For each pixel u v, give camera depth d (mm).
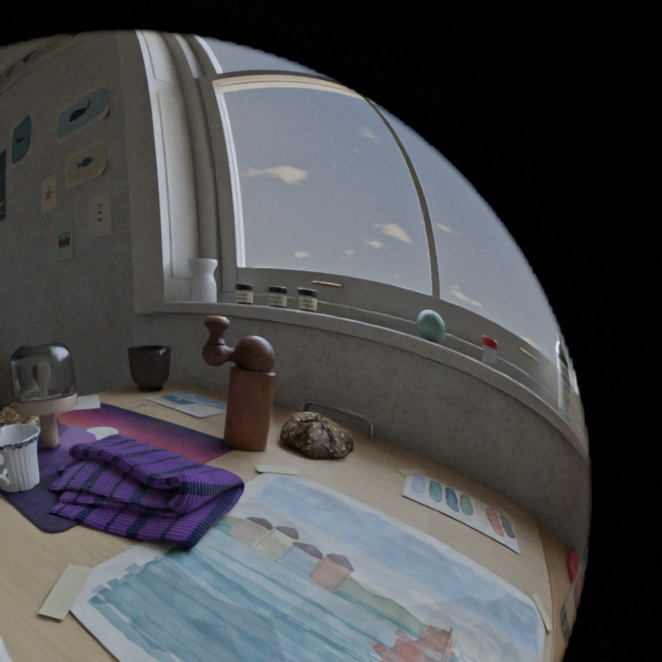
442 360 347
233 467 408
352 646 182
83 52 327
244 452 445
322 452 418
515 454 284
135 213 671
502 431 300
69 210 854
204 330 723
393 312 484
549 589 132
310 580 239
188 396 680
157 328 822
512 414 271
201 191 650
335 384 548
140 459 357
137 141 540
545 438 207
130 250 770
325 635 194
